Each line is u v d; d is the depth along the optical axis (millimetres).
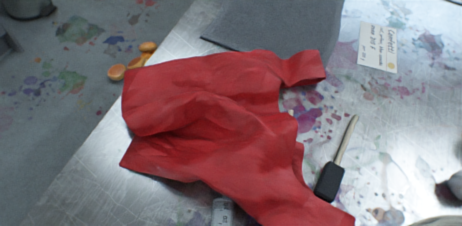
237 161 396
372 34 640
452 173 493
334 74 578
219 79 510
